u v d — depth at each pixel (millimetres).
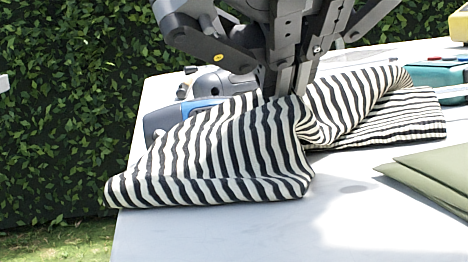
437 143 334
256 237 234
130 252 235
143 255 231
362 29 304
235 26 299
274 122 305
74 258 2485
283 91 332
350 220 238
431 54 789
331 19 277
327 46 307
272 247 222
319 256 208
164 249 234
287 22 269
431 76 435
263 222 250
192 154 316
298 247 219
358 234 222
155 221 269
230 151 306
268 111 314
